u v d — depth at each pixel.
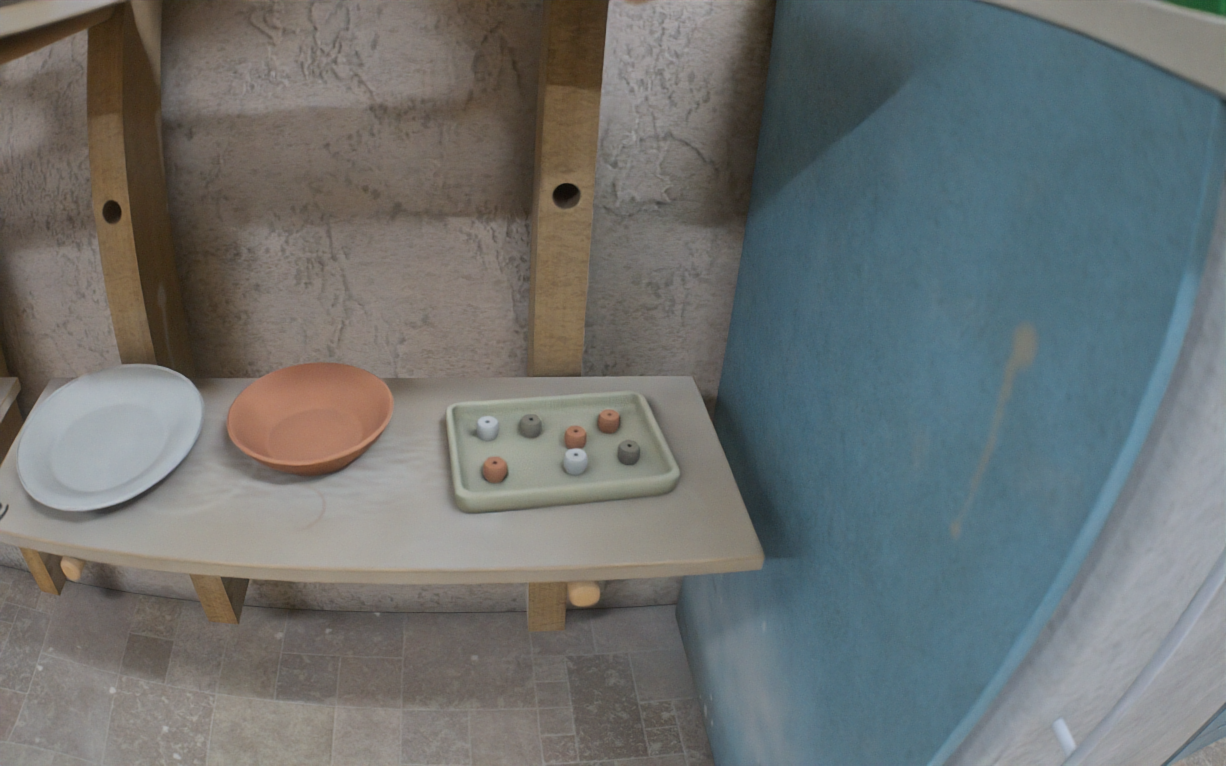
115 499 0.481
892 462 0.488
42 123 0.604
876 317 0.511
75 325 0.738
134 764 0.699
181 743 0.760
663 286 0.829
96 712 0.748
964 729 0.383
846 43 0.530
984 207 0.379
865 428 0.528
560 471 0.597
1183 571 0.317
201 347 0.784
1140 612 0.325
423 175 0.728
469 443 0.616
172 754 0.739
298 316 0.785
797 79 0.629
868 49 0.496
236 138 0.674
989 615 0.366
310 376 0.639
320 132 0.688
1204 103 0.198
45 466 0.506
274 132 0.679
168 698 0.819
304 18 0.626
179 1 0.584
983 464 0.384
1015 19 0.324
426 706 0.903
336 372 0.642
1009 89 0.342
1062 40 0.289
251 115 0.665
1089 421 0.297
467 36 0.663
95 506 0.468
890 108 0.475
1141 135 0.245
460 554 0.520
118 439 0.562
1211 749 0.753
